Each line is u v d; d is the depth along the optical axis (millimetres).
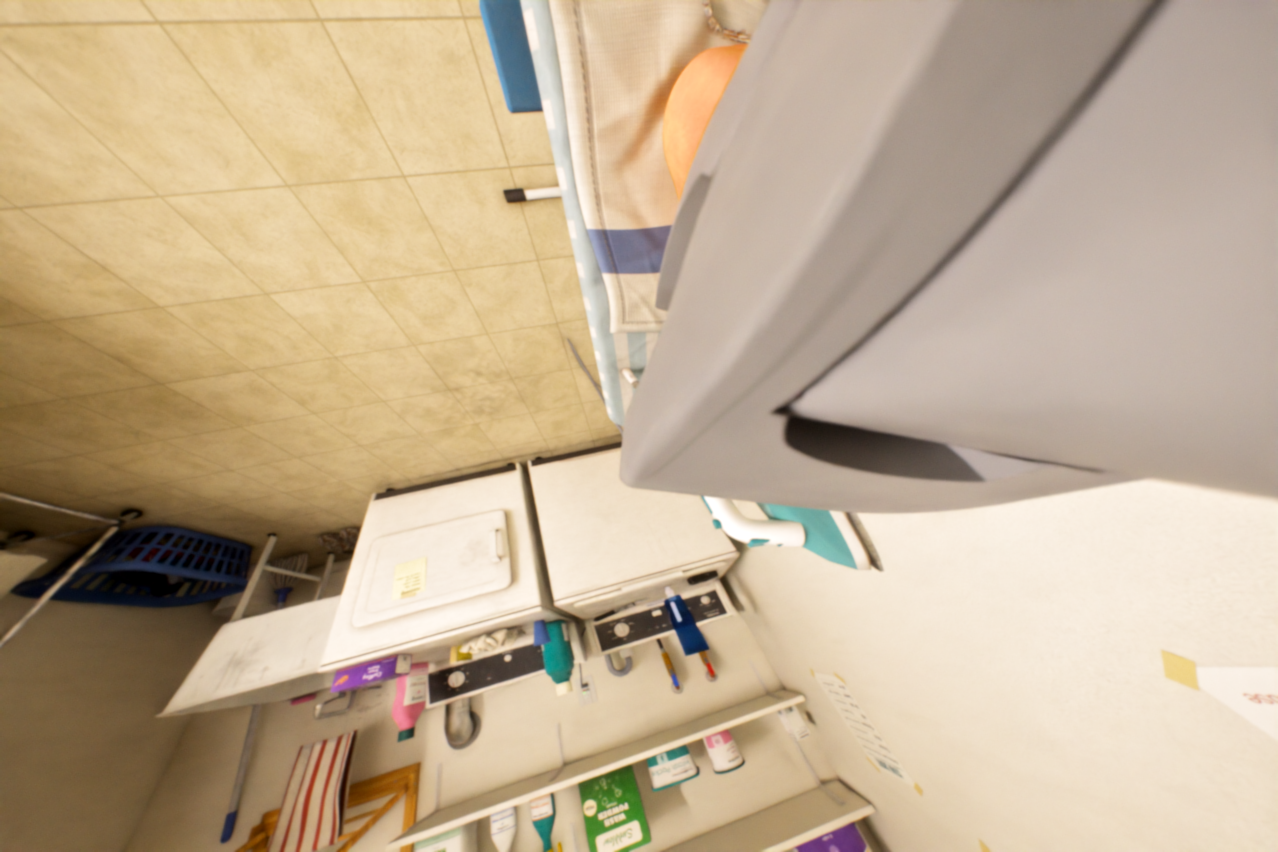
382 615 1078
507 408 1355
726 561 1231
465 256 865
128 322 795
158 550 1375
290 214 714
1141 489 300
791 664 1272
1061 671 414
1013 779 535
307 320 893
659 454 51
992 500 66
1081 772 435
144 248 699
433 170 715
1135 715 362
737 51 137
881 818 1026
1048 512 369
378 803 1262
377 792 1274
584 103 165
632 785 1153
